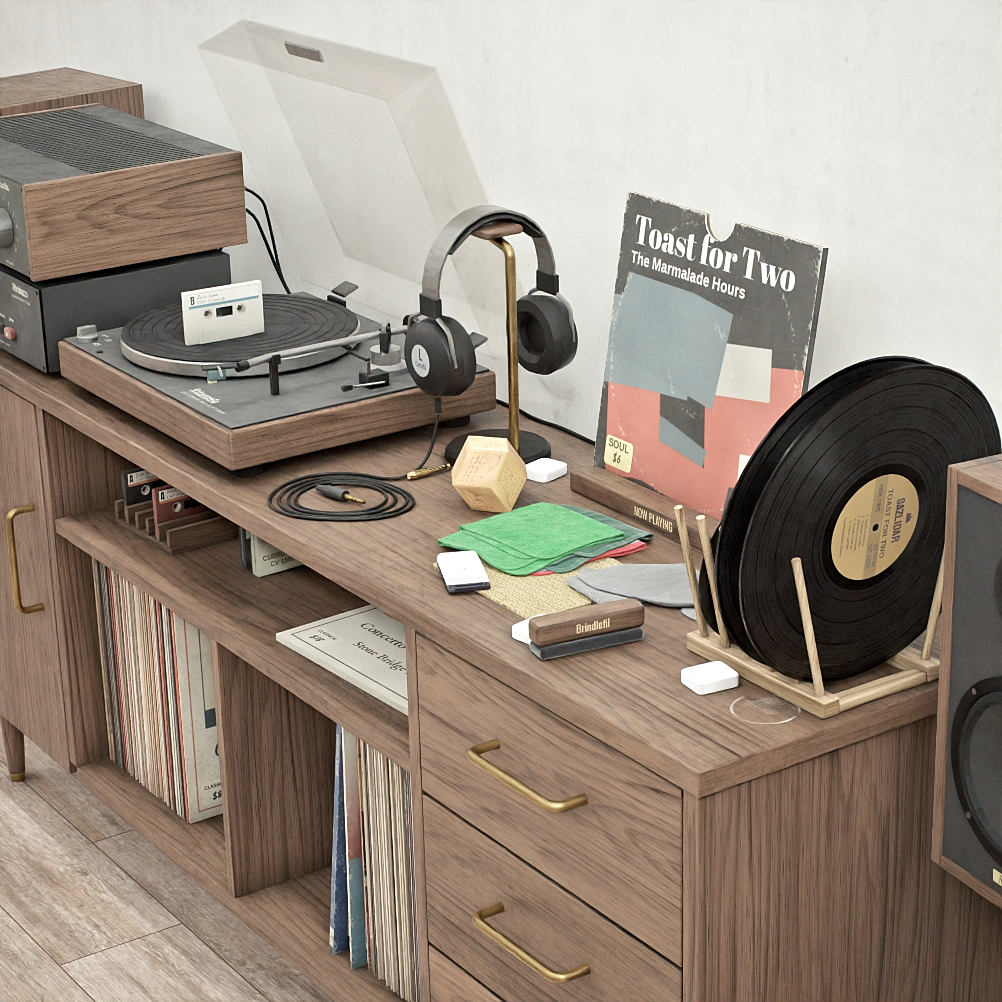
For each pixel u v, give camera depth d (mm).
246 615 2797
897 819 2173
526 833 2273
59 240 3014
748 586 2027
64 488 3104
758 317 2424
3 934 3192
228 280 3166
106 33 3775
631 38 2661
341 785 2660
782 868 2105
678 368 2532
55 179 3008
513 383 2683
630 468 2609
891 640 2167
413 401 2785
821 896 2144
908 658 2172
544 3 2783
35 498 3137
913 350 2392
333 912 2740
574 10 2738
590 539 2451
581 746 2158
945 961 2269
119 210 3049
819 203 2461
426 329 2646
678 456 2541
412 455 2765
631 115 2692
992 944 2302
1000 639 1955
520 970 2340
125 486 3059
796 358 2381
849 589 2104
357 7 3130
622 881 2150
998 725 1992
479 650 2263
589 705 2132
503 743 2272
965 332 2326
